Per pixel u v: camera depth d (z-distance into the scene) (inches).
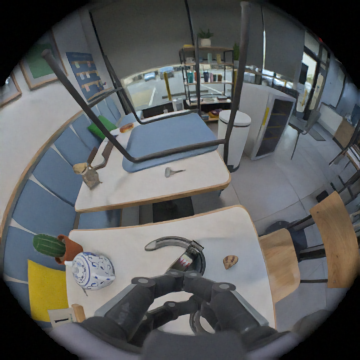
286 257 12.88
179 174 13.64
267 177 43.18
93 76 34.44
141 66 43.76
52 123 18.74
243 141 36.39
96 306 5.34
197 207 41.41
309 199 31.64
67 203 22.94
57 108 19.37
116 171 15.95
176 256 8.56
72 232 10.78
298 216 29.82
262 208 36.15
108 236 10.24
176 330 4.32
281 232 16.01
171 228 10.11
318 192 31.44
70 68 18.09
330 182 30.93
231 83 47.97
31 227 9.70
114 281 7.36
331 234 5.98
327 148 45.67
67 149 24.53
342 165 32.04
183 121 20.71
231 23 19.43
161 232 10.00
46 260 10.24
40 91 10.10
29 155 12.01
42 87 10.15
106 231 10.60
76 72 22.05
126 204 12.55
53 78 12.30
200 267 7.50
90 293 6.21
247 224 9.05
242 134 33.50
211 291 2.16
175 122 20.92
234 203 39.71
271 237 16.16
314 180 35.57
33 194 12.12
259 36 22.11
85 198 13.92
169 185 12.94
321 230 8.24
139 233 10.17
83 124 31.89
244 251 7.75
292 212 31.62
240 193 41.53
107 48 27.67
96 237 10.24
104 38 21.27
